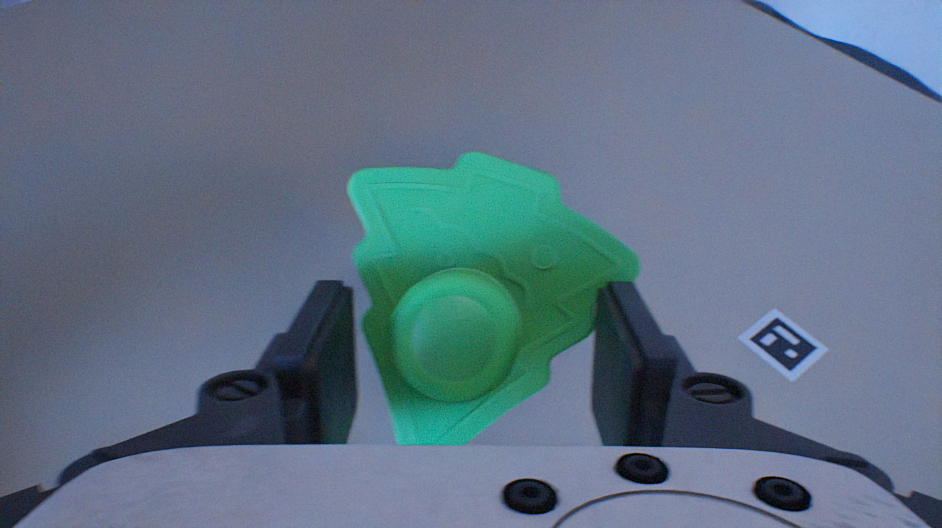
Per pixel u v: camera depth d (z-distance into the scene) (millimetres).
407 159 603
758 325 515
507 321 132
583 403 460
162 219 535
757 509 74
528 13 782
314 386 124
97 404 430
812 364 496
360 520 71
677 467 82
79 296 482
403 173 161
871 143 676
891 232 594
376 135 621
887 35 770
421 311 132
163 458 85
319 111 637
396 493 76
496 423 445
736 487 78
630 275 159
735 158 643
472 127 640
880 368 499
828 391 482
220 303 488
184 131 603
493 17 770
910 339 519
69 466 104
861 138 680
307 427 124
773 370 490
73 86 631
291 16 738
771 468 83
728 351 497
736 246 567
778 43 786
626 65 730
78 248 509
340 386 144
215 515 73
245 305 489
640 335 128
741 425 105
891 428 466
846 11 778
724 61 751
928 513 98
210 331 472
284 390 123
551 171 609
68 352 452
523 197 160
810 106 709
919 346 515
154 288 491
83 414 425
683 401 111
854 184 633
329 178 580
